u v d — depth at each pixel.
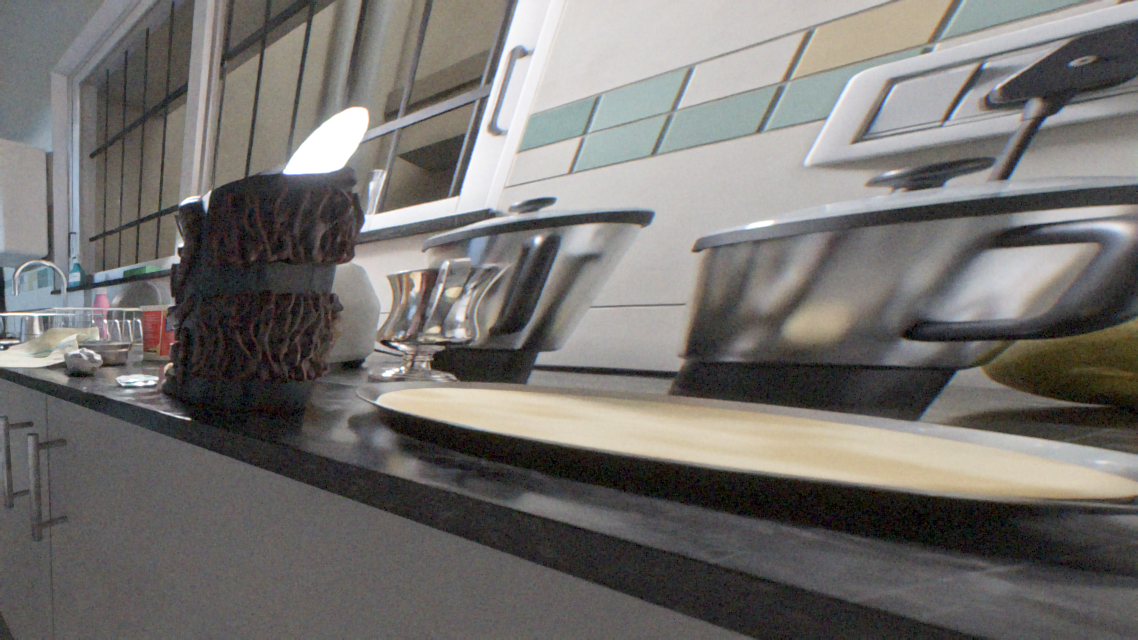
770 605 0.077
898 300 0.205
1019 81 0.240
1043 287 0.186
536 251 0.301
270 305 0.204
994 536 0.090
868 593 0.072
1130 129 0.232
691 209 0.354
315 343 0.215
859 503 0.104
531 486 0.121
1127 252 0.156
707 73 0.338
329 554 0.165
